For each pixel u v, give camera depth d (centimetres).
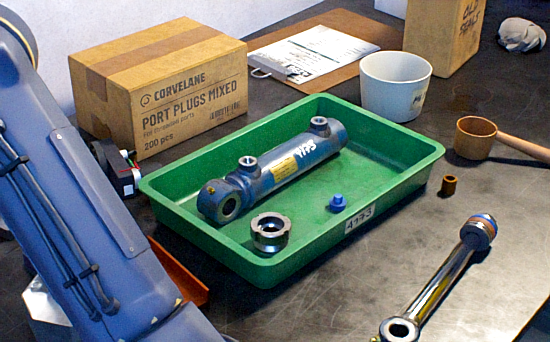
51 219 53.5
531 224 101.0
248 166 99.3
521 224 101.0
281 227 95.3
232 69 117.5
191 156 103.1
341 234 96.0
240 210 100.2
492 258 95.2
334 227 91.4
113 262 54.9
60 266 54.0
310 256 92.7
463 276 92.3
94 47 115.6
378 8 160.2
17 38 56.9
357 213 96.3
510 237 98.7
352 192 105.7
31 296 85.0
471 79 135.2
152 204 98.6
